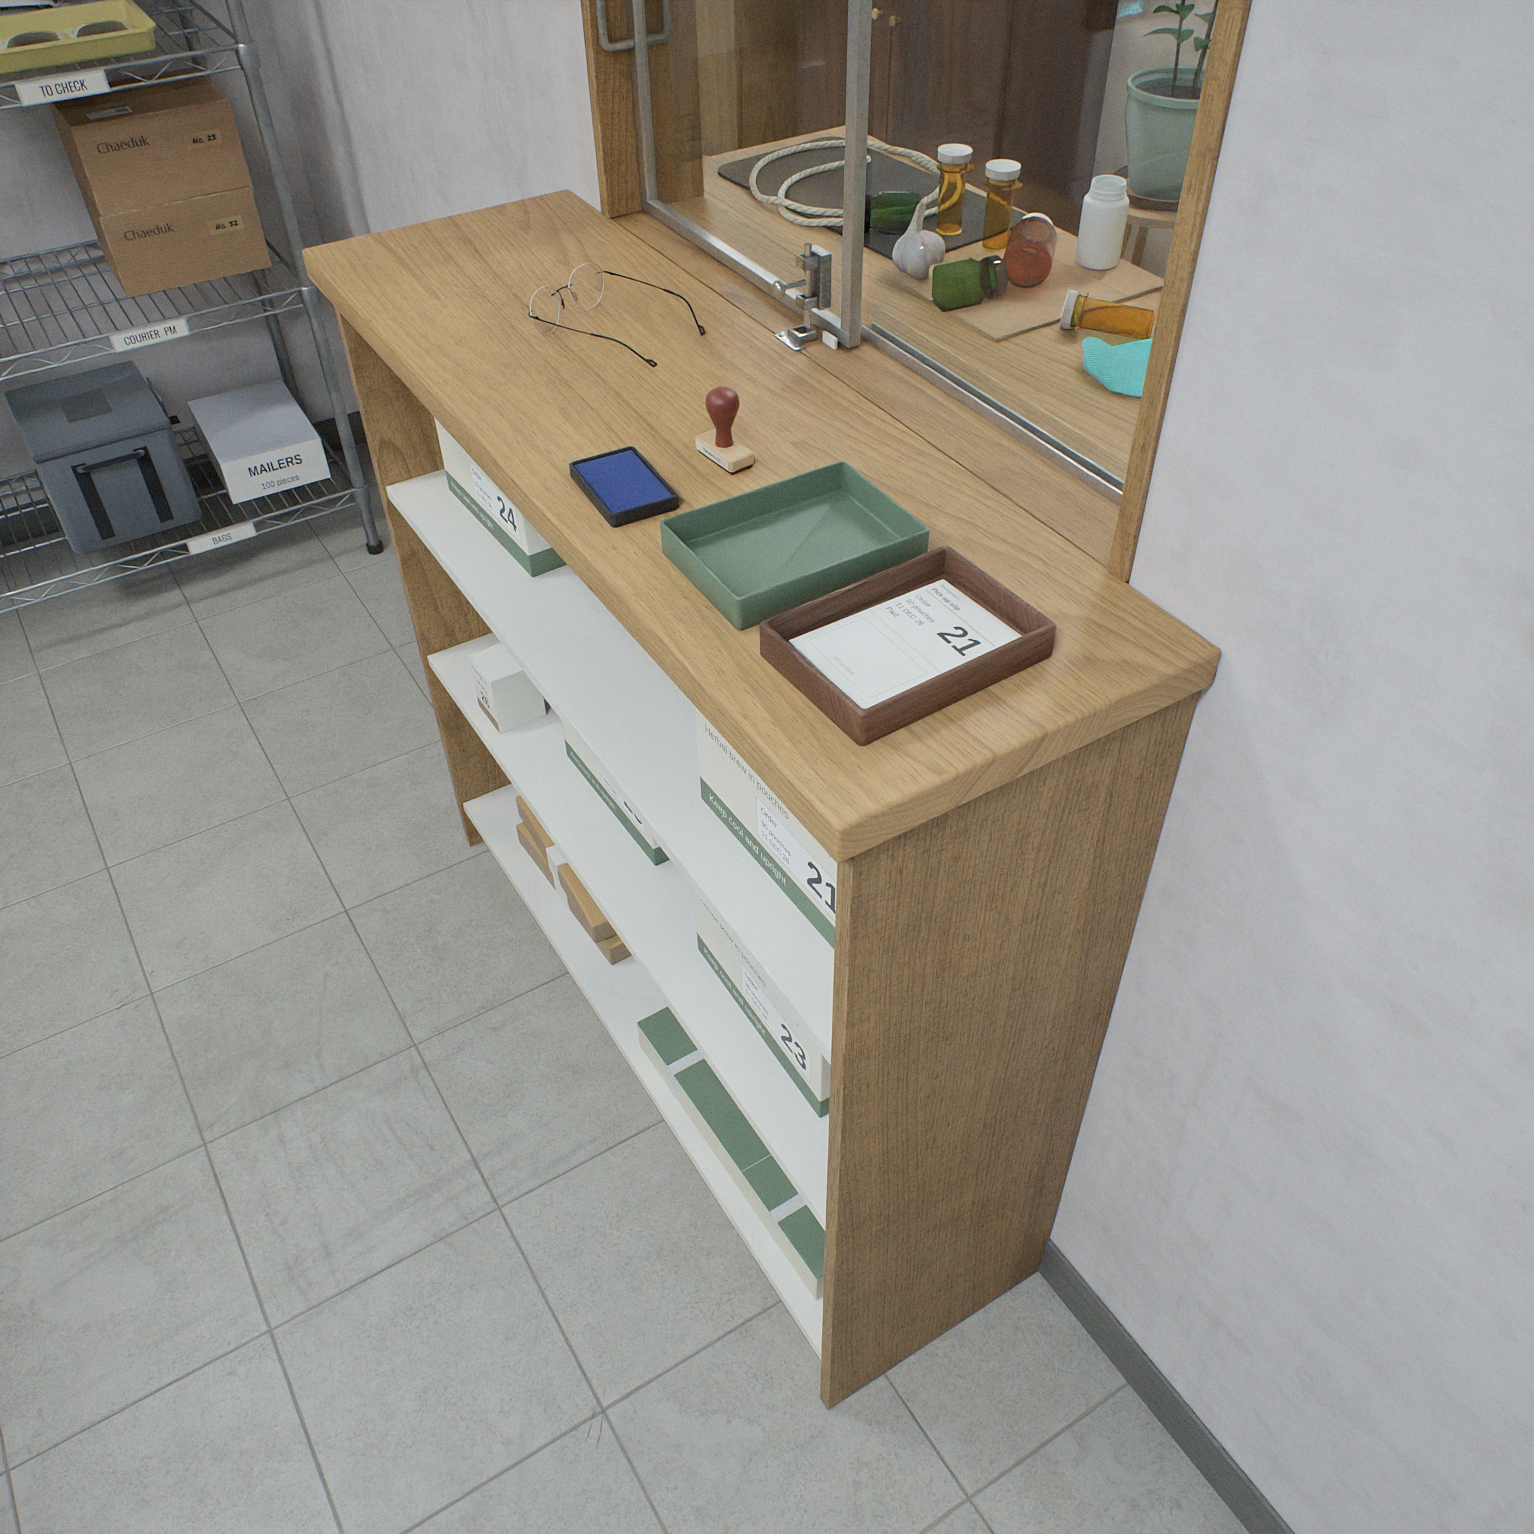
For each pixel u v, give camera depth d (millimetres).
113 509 2518
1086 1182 1465
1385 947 942
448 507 1683
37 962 2026
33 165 2480
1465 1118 938
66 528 2498
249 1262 1673
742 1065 1403
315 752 2363
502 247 1515
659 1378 1562
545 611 1521
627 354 1318
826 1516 1452
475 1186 1745
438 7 1790
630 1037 1792
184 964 2020
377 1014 1947
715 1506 1461
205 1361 1583
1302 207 775
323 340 2488
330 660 2553
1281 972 1049
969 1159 1310
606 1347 1589
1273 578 902
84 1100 1848
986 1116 1269
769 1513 1455
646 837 1594
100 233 2388
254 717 2434
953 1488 1471
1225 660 971
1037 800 971
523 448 1188
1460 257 705
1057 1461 1490
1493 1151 927
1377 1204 1055
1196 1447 1463
